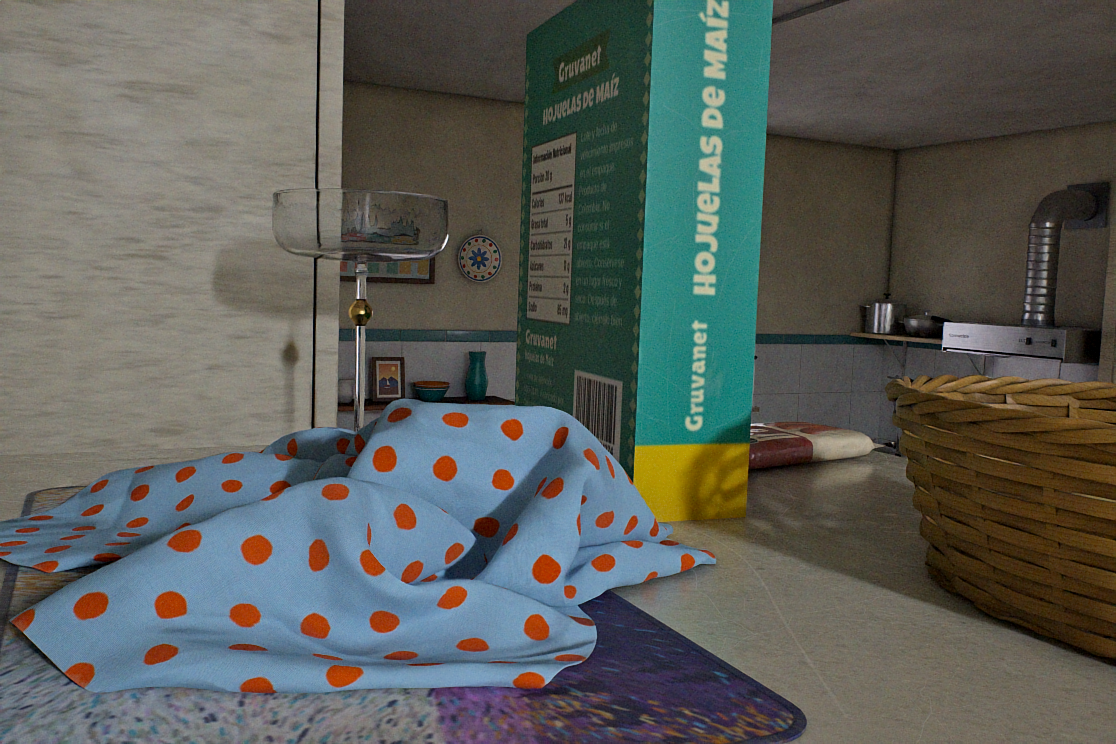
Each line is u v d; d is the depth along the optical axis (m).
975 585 0.396
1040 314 4.159
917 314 5.140
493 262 4.281
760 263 4.931
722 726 0.266
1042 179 4.485
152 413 0.701
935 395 0.379
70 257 0.669
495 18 2.915
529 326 0.640
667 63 0.478
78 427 0.681
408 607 0.311
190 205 0.700
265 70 0.714
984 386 0.479
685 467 0.502
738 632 0.343
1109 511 0.311
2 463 0.585
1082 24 2.752
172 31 0.684
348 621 0.313
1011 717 0.281
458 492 0.378
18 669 0.287
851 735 0.266
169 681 0.272
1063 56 3.119
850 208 5.157
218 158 0.705
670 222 0.487
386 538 0.338
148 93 0.681
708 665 0.309
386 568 0.339
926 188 5.082
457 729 0.259
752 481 0.615
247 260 0.720
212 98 0.700
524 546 0.345
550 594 0.345
